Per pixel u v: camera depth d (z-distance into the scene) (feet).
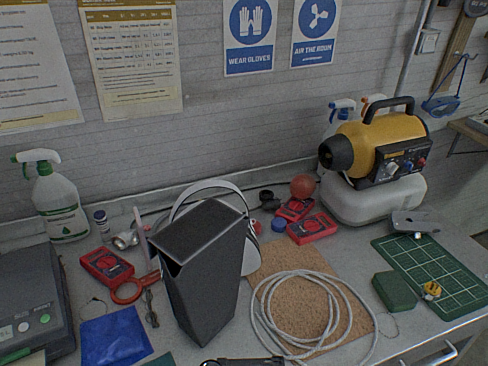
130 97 2.913
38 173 2.739
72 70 2.639
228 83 3.186
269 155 3.867
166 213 3.416
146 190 3.517
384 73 3.817
